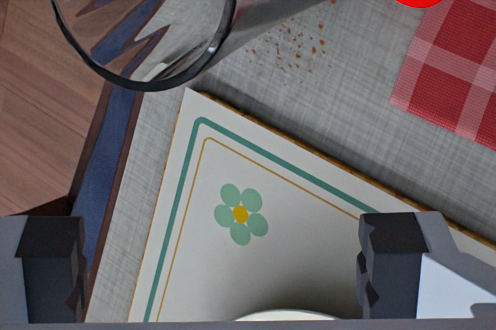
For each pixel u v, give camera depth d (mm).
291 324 133
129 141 525
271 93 467
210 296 514
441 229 173
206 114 487
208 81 486
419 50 420
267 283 492
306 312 457
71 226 174
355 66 439
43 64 1583
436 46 415
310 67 452
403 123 433
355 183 450
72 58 1545
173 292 528
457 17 407
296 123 464
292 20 451
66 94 1572
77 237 175
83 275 180
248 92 474
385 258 167
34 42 1582
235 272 501
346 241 460
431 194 434
